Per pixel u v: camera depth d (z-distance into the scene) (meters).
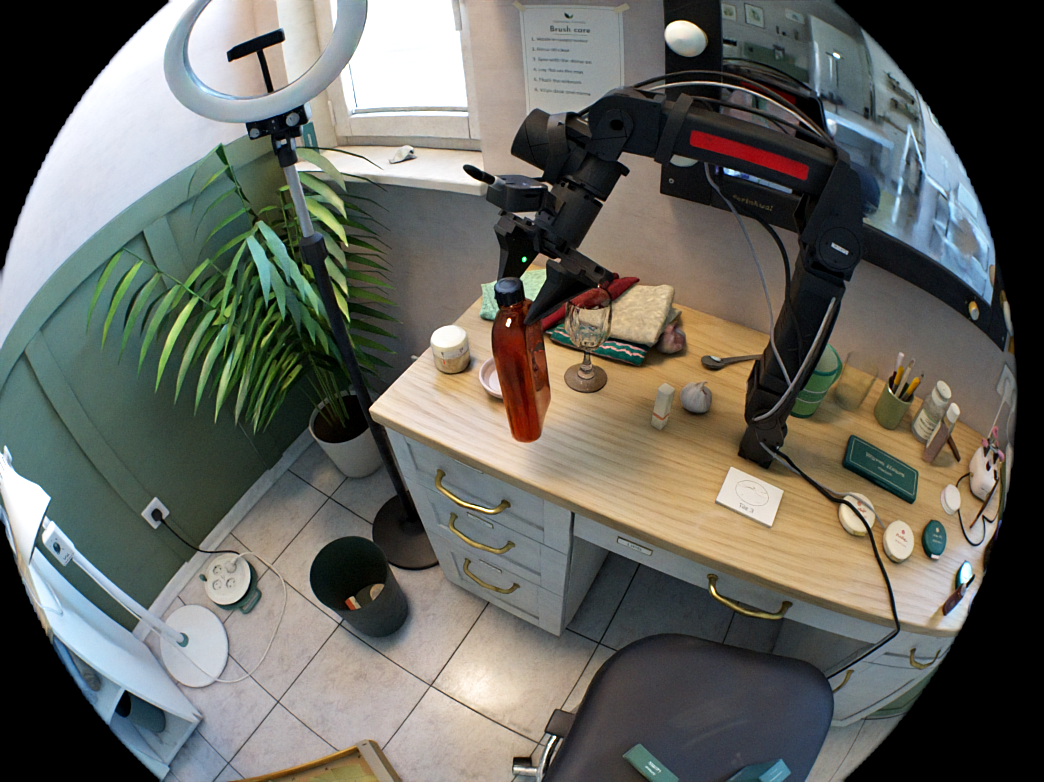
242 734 1.001
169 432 1.221
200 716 1.003
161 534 1.248
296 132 0.645
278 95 0.578
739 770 0.420
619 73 0.678
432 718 1.086
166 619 1.255
